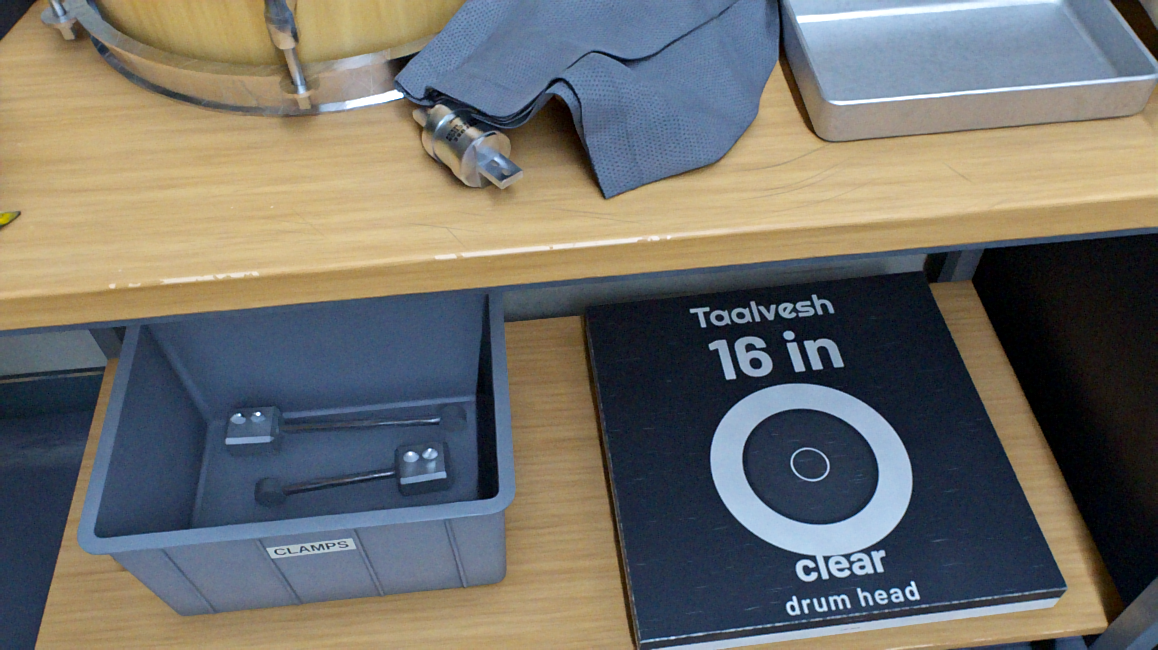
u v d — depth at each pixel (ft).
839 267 4.675
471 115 1.491
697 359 3.975
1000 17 1.742
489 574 3.467
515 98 1.459
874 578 3.373
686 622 3.290
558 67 1.461
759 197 1.490
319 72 1.562
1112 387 3.656
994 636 3.399
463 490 3.782
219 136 1.606
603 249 1.449
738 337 4.041
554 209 1.484
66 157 1.581
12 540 4.439
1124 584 3.698
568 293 4.623
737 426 3.770
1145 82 1.527
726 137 1.530
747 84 1.597
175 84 1.645
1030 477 3.784
